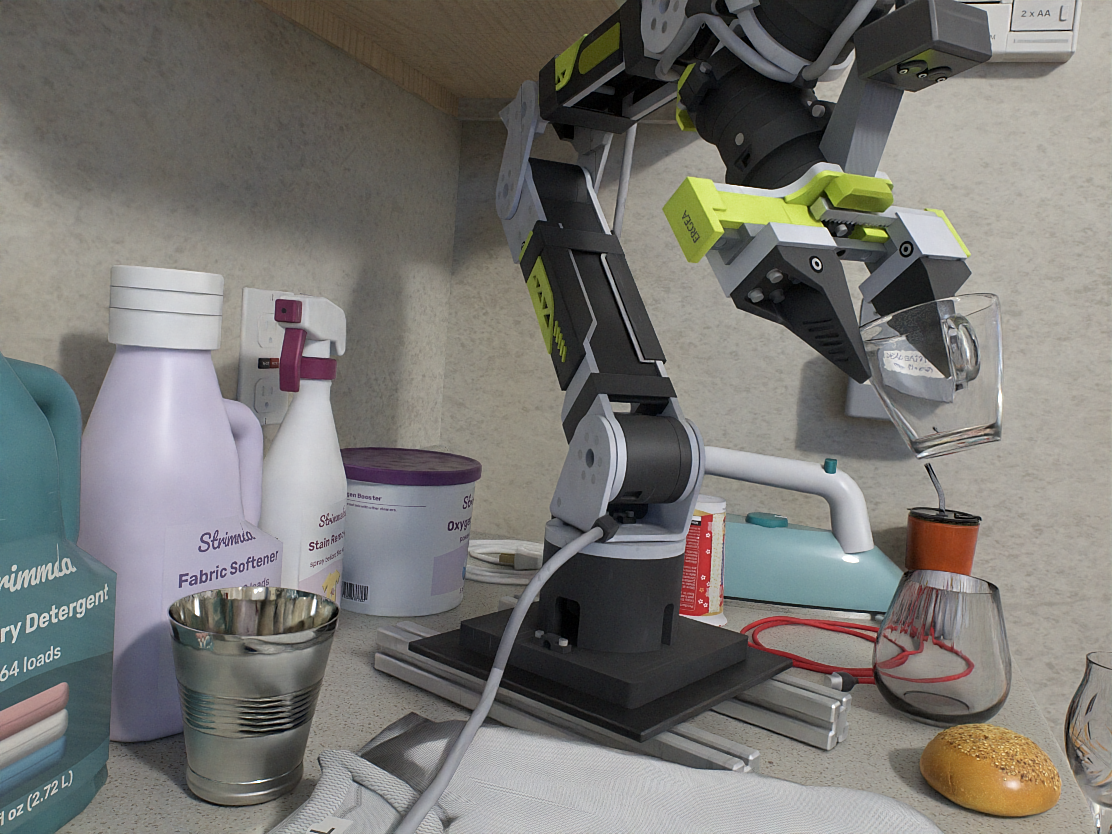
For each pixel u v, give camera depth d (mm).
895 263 487
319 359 713
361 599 805
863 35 436
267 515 684
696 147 1075
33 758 420
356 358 970
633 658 595
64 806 444
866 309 1028
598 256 711
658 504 653
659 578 608
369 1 800
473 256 1161
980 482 1006
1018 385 990
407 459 863
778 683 632
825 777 569
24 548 403
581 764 484
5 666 399
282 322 685
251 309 786
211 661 458
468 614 831
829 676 713
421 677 650
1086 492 977
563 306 657
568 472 635
